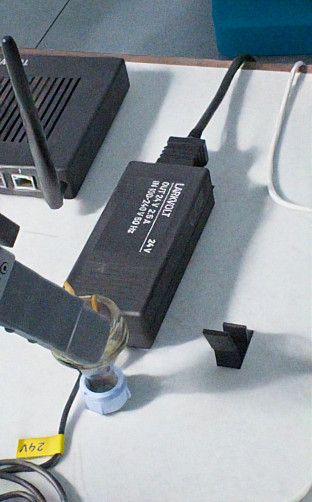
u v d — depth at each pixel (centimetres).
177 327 64.5
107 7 241.0
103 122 77.6
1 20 244.4
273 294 65.1
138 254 64.8
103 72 79.6
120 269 64.1
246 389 60.3
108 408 60.2
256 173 73.4
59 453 58.8
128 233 66.3
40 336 46.1
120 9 239.5
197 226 68.6
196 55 222.0
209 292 66.1
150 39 229.0
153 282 63.0
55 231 72.4
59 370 63.5
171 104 80.5
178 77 82.8
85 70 80.2
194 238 68.3
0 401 62.6
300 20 210.0
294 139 75.3
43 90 79.2
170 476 57.0
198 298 65.9
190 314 65.1
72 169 72.9
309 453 56.7
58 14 242.3
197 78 82.4
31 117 67.1
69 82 79.6
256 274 66.6
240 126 77.3
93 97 77.5
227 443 57.9
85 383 60.7
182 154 72.1
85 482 57.6
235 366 61.4
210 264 67.8
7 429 61.0
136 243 65.5
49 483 57.9
